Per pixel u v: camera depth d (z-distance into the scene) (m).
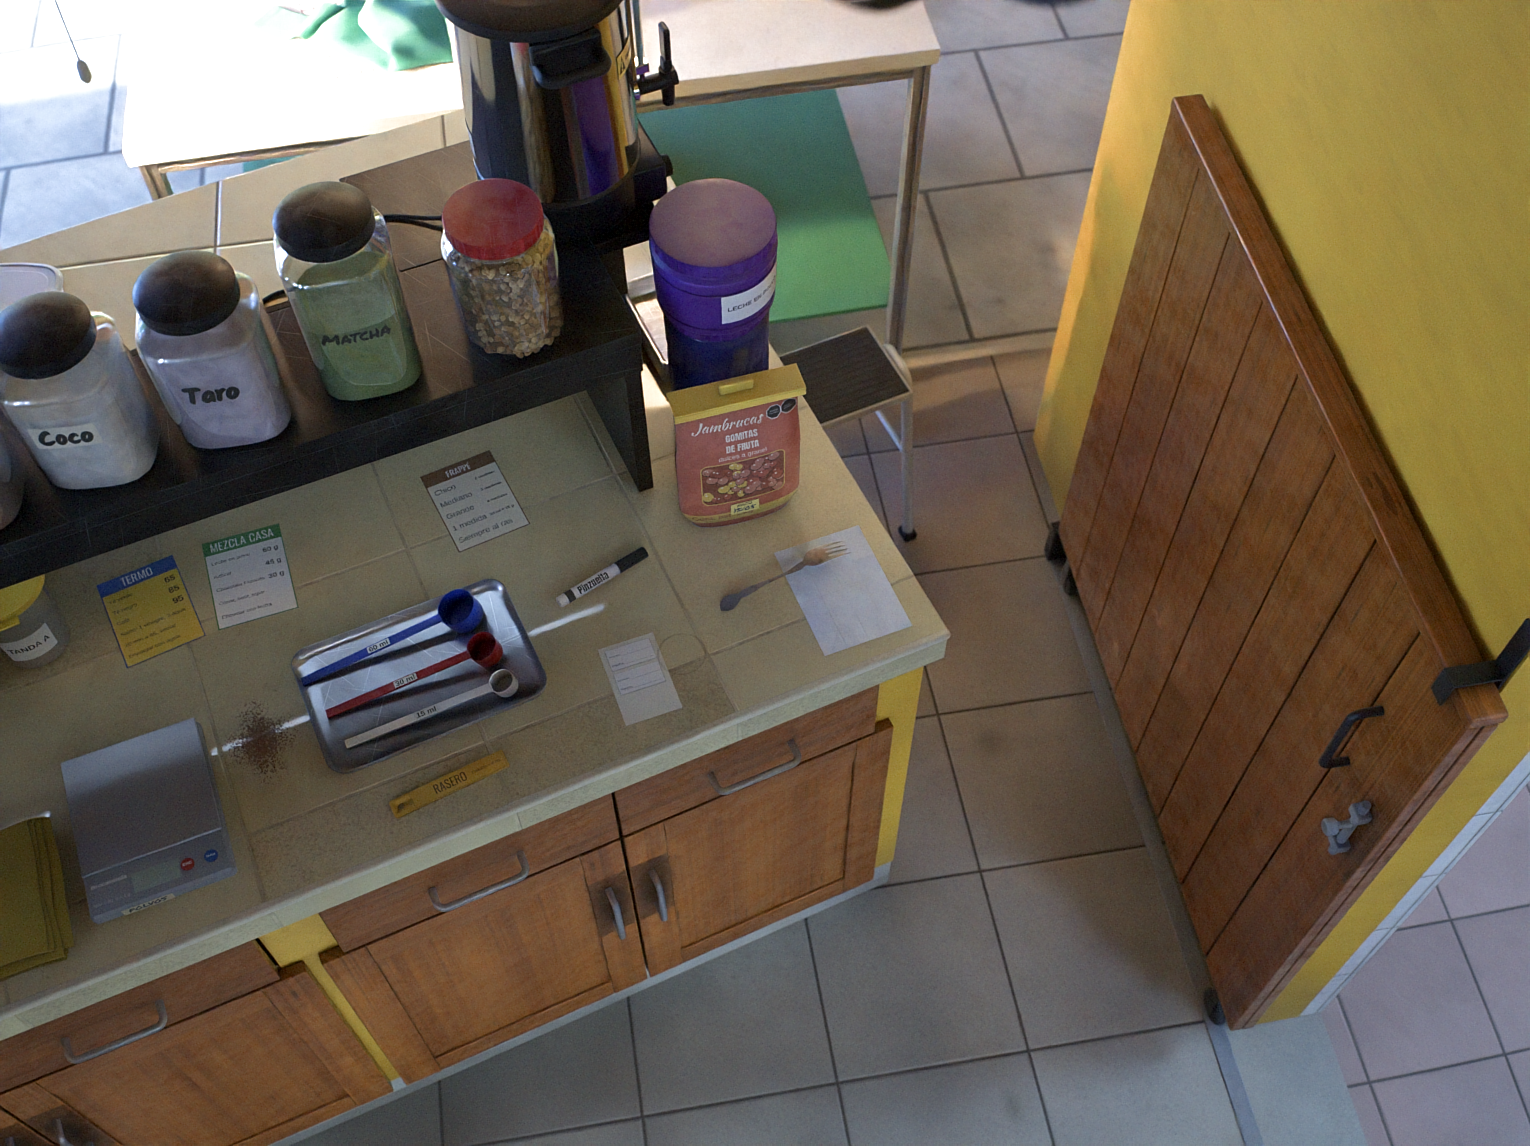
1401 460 1.817
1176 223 2.245
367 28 2.675
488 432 2.214
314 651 2.008
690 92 2.675
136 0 4.236
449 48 2.669
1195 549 2.352
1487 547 1.661
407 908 2.004
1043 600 3.120
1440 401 1.713
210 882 1.829
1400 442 1.813
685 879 2.336
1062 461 3.159
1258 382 2.045
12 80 4.060
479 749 1.932
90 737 1.948
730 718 1.952
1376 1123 2.548
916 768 2.914
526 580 2.072
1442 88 1.608
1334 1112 2.559
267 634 2.029
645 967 2.540
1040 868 2.802
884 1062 2.613
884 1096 2.582
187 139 2.582
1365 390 1.878
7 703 1.976
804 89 2.725
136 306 1.638
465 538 2.110
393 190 2.025
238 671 1.999
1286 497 2.011
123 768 1.890
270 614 2.045
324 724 1.952
